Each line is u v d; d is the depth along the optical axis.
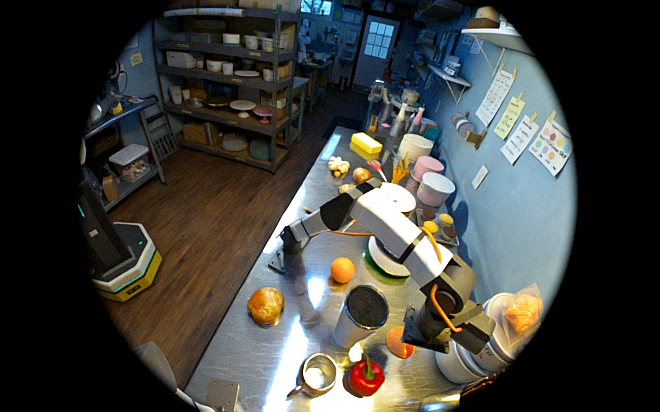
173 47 1.942
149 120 2.229
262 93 2.356
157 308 1.295
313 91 4.117
